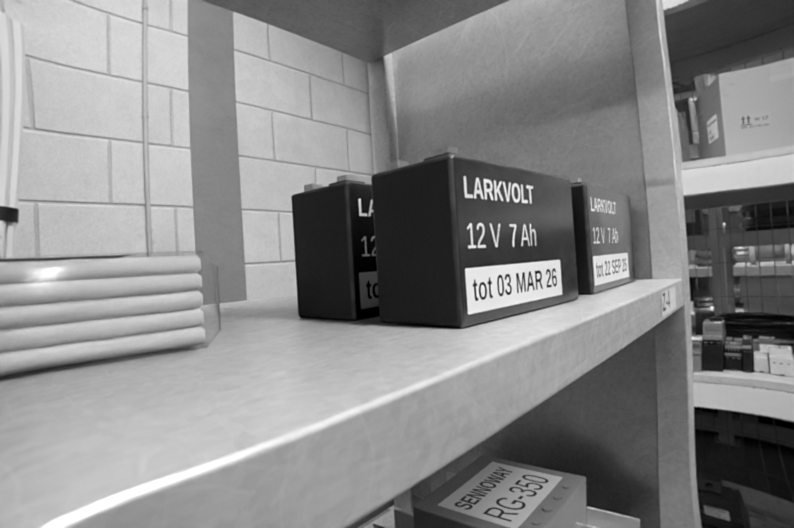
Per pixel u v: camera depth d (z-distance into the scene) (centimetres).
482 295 25.6
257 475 9.8
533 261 30.0
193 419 12.0
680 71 193.0
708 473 164.4
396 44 72.5
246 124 172.6
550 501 48.3
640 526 54.2
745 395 125.4
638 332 33.6
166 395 14.5
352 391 13.8
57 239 124.4
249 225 171.1
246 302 54.9
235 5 58.1
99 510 7.5
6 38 95.2
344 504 11.6
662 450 50.5
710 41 176.1
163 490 8.3
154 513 8.2
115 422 11.8
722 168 127.8
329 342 22.7
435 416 14.6
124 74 140.0
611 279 42.3
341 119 209.4
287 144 186.1
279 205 181.5
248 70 174.4
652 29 49.9
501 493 51.0
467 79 69.0
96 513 7.5
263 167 177.0
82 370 18.9
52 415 12.6
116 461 9.3
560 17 59.2
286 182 184.6
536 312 29.3
